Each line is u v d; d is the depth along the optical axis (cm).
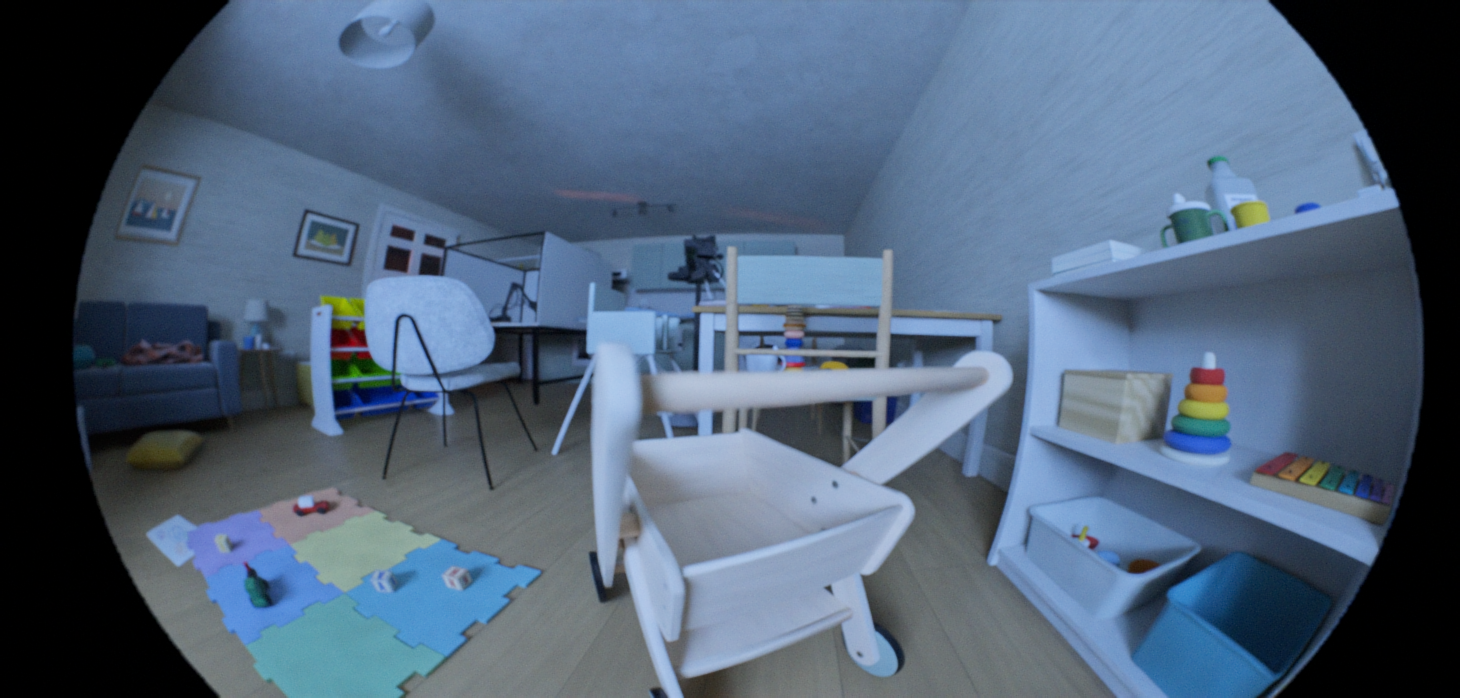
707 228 408.4
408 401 162.3
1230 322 27.4
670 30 103.7
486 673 24.7
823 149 219.6
